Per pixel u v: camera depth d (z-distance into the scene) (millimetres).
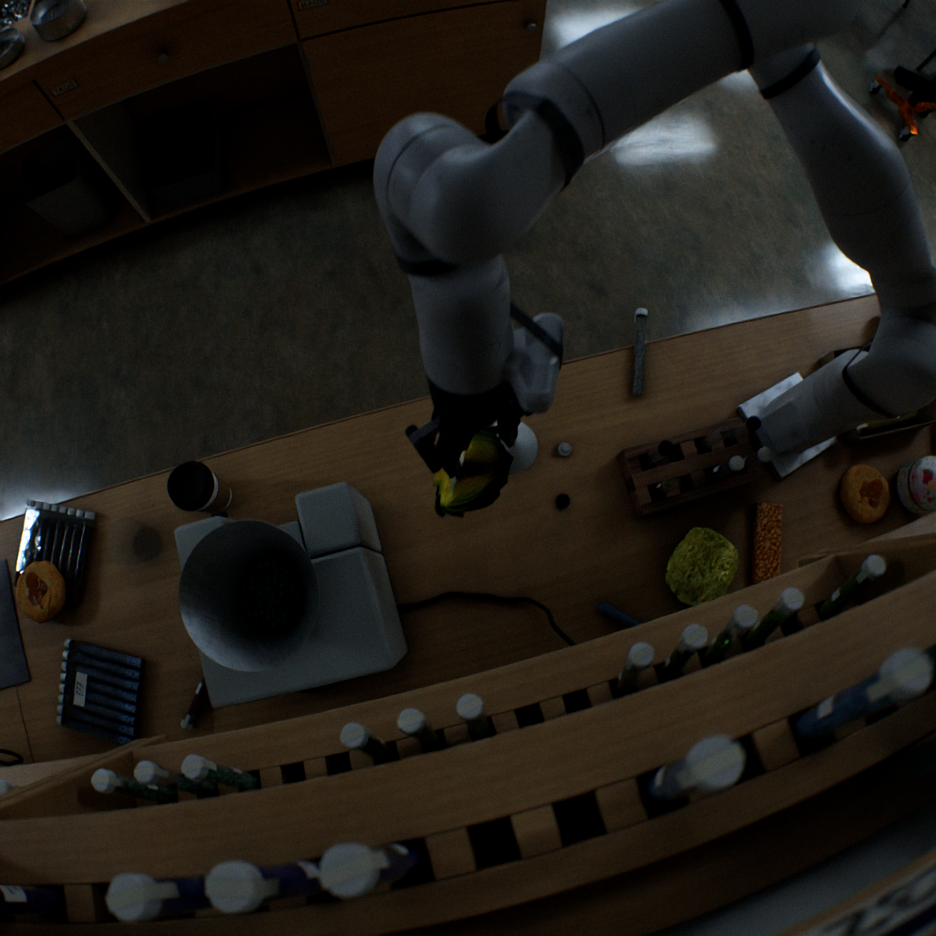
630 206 1956
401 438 855
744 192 1986
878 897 88
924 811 264
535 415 865
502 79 1632
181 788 425
